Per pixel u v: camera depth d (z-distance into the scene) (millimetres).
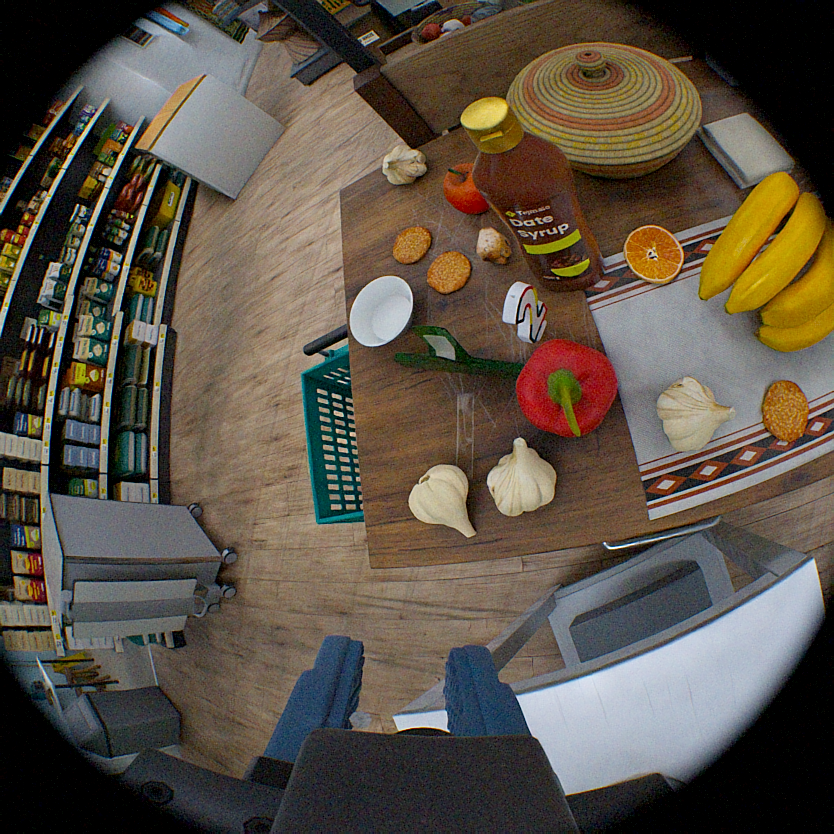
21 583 1261
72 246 2030
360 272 535
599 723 280
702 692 235
